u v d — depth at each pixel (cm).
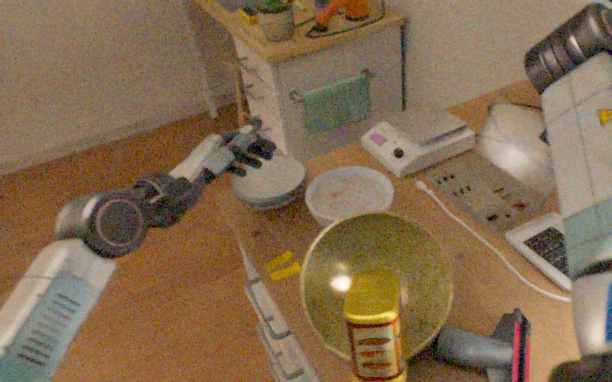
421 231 60.8
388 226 63.0
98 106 243.6
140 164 235.5
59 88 231.4
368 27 144.7
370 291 53.8
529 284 66.2
